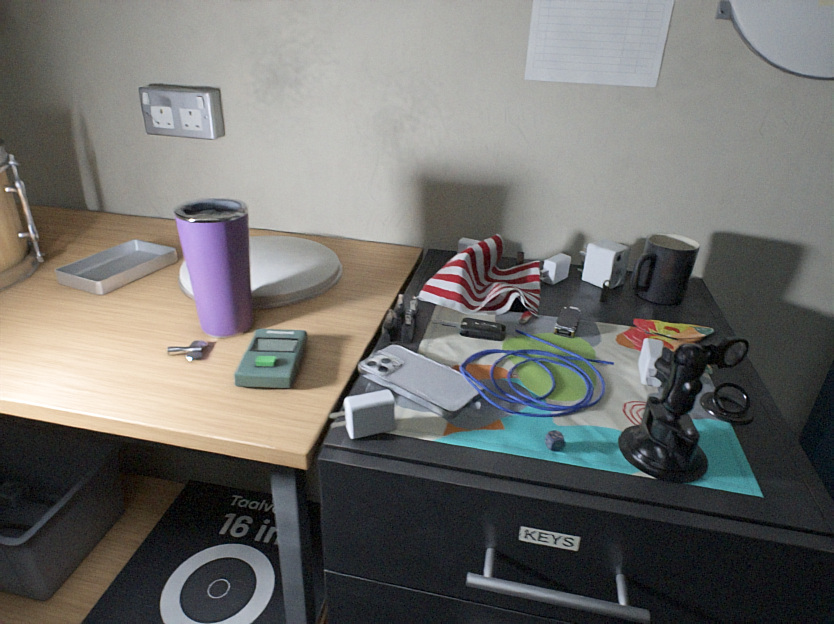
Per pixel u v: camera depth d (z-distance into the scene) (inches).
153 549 48.22
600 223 40.34
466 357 29.28
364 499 22.96
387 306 34.17
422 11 36.72
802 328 40.63
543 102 37.61
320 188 43.64
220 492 54.18
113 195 47.86
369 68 38.97
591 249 37.32
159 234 43.60
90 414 24.22
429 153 40.69
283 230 45.93
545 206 40.63
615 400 26.39
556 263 37.10
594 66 35.99
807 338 40.88
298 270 36.32
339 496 23.19
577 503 20.88
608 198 39.46
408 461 22.56
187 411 24.58
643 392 27.05
